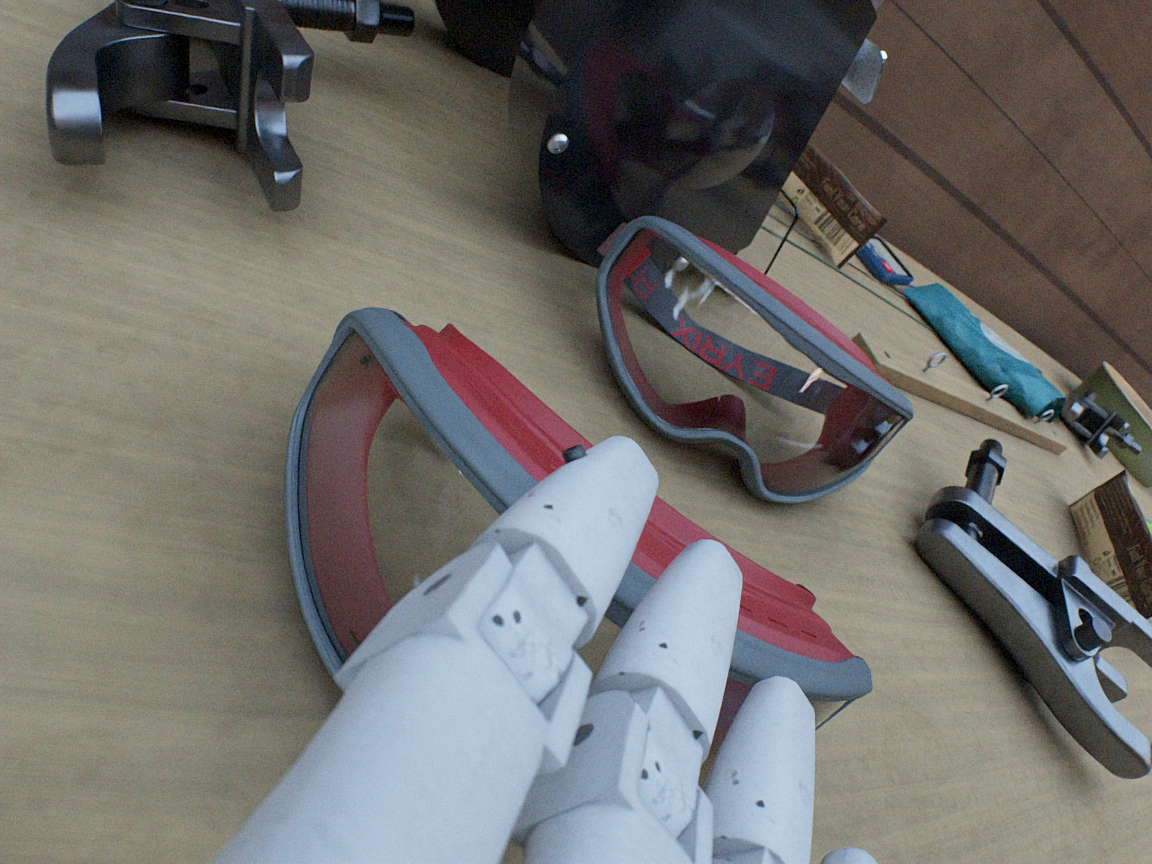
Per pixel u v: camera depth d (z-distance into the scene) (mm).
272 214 246
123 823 118
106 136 223
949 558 350
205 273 212
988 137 804
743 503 300
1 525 136
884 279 690
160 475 164
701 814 61
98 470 156
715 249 288
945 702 294
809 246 627
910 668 295
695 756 67
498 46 446
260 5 216
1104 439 801
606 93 274
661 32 258
